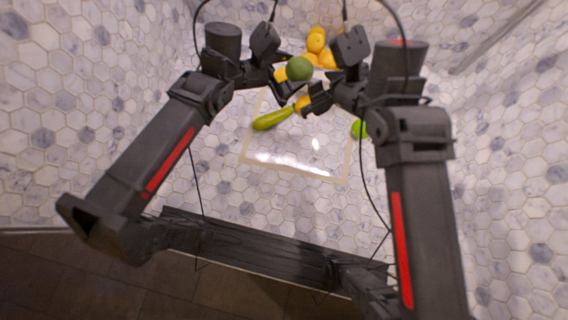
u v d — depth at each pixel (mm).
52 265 1462
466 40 750
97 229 289
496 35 696
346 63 308
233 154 784
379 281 386
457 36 745
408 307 232
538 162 508
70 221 255
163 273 1451
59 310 1390
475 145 704
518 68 615
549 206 467
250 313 1389
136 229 266
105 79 600
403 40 215
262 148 790
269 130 809
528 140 543
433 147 240
